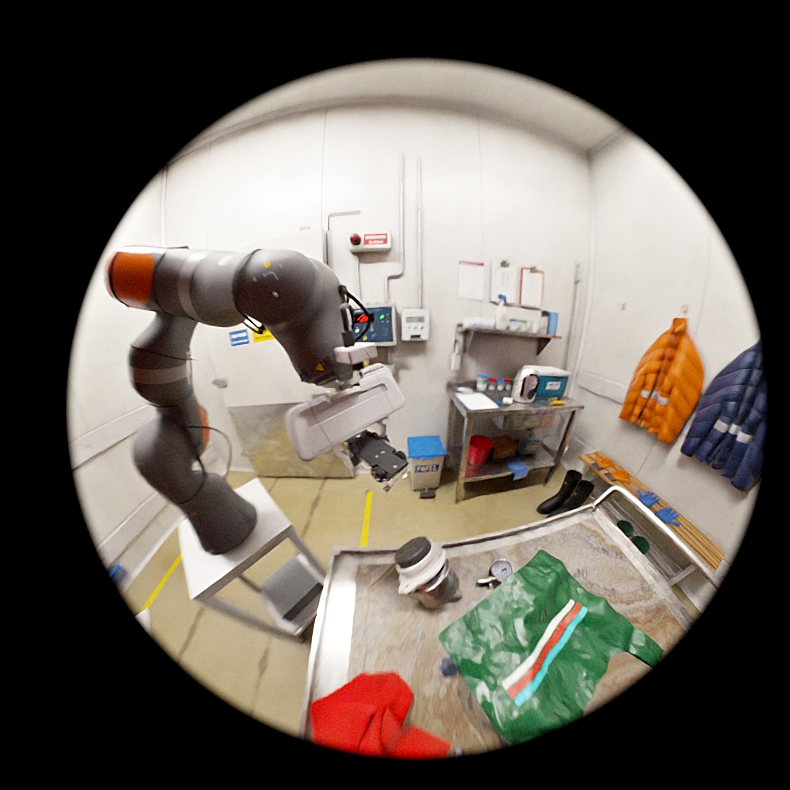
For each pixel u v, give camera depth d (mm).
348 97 504
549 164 835
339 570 366
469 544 436
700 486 548
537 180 914
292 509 1382
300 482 1689
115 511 486
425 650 221
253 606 657
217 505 384
